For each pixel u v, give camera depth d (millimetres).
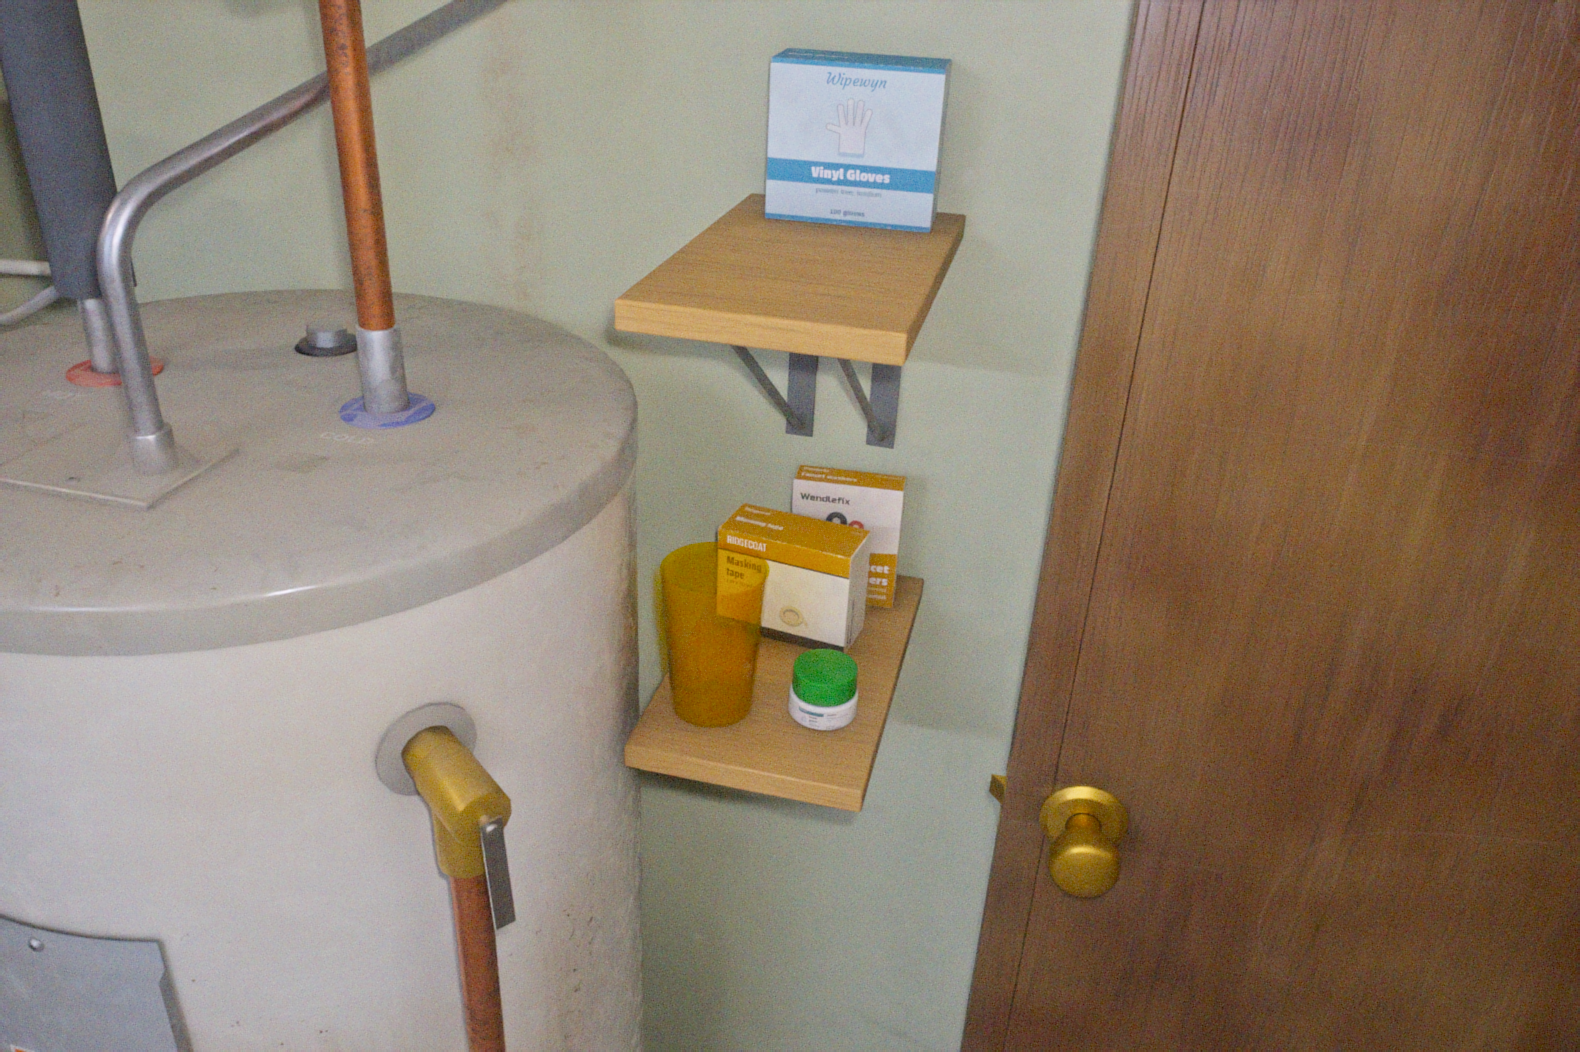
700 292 708
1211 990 962
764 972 1338
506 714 722
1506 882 860
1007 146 886
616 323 696
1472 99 645
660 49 916
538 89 953
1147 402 757
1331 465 750
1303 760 850
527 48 940
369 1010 748
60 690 603
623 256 998
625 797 903
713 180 951
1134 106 681
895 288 733
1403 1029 940
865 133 834
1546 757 810
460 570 654
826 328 666
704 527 1097
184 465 688
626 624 843
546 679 743
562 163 975
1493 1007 912
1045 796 910
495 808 638
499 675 706
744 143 932
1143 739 869
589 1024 921
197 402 778
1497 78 638
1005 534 1027
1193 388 747
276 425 752
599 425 782
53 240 756
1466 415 720
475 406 794
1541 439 717
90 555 606
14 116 728
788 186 861
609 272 1008
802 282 735
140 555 608
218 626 596
